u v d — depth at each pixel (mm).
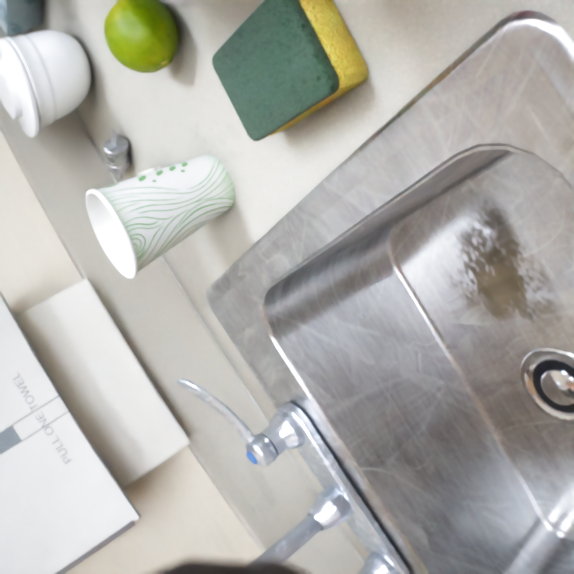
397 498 550
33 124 535
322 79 270
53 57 515
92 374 588
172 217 421
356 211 349
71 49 530
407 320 602
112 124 600
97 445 568
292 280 526
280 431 558
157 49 378
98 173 674
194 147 477
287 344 546
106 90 568
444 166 278
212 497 646
